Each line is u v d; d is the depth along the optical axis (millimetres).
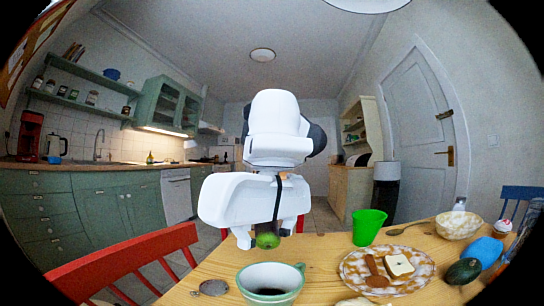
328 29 1168
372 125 1523
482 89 251
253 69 2177
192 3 705
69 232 228
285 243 308
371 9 217
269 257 243
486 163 280
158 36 1096
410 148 1017
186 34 1186
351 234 323
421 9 294
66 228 225
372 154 1482
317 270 184
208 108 3052
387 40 932
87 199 469
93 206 494
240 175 150
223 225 124
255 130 225
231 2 780
